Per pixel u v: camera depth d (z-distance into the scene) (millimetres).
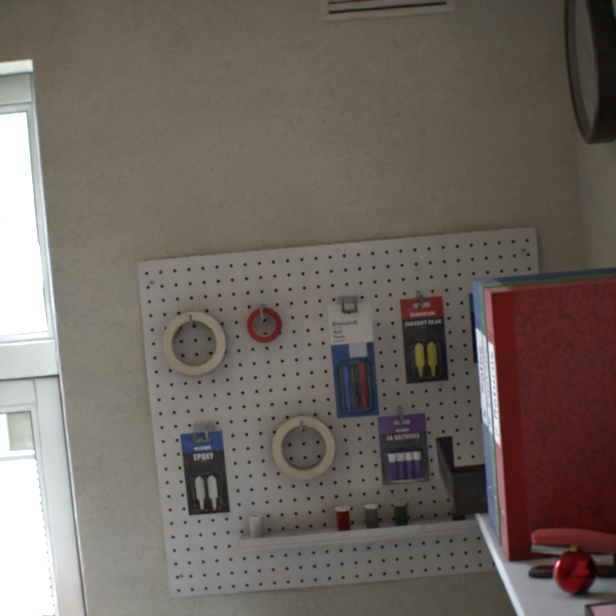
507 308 2060
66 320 2878
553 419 2077
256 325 2852
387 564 2898
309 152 2838
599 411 2076
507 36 2809
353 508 2887
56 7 2815
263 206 2850
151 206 2853
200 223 2855
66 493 3237
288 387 2864
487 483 2314
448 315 2845
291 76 2823
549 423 2077
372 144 2834
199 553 2901
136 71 2826
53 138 2841
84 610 3265
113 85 2829
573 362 2068
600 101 2358
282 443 2840
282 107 2829
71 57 2824
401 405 2864
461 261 2833
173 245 2860
